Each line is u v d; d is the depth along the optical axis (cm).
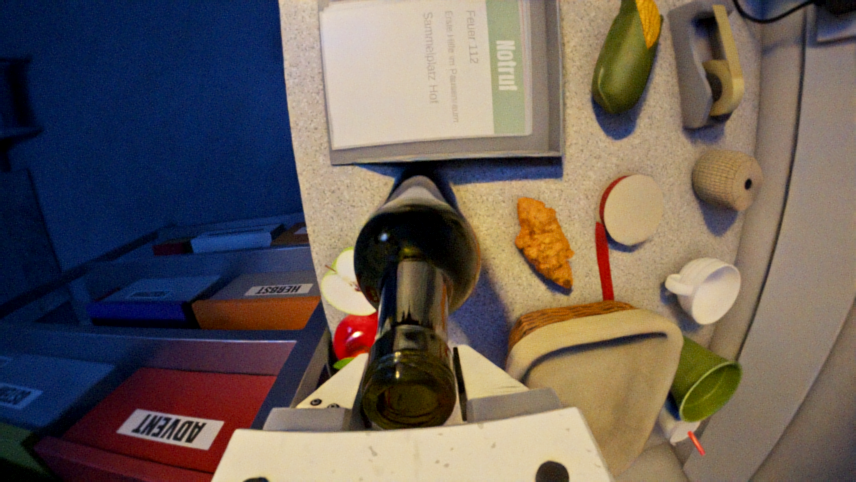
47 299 123.7
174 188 122.4
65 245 129.1
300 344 39.8
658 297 42.5
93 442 26.7
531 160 35.7
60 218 123.7
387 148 34.6
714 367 33.9
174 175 120.4
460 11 29.5
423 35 30.3
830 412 23.8
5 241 101.4
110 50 98.9
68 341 41.6
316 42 30.7
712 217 38.4
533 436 5.7
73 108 105.6
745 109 33.2
